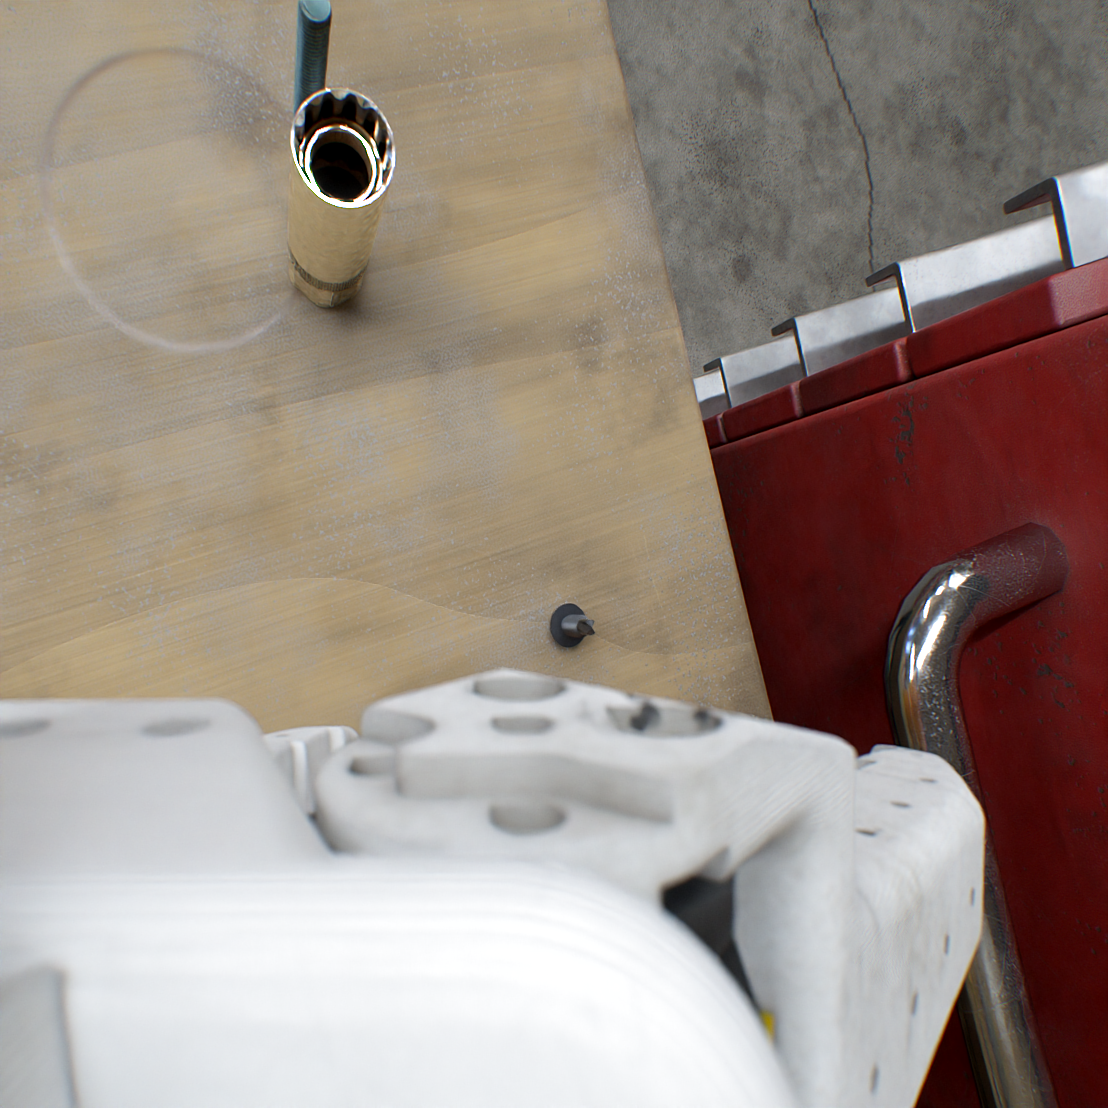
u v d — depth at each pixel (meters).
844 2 1.316
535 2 0.257
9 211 0.219
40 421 0.220
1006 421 0.292
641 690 0.263
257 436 0.234
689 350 1.240
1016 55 1.400
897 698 0.276
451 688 0.050
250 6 0.235
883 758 0.096
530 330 0.255
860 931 0.054
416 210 0.247
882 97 1.333
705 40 1.253
